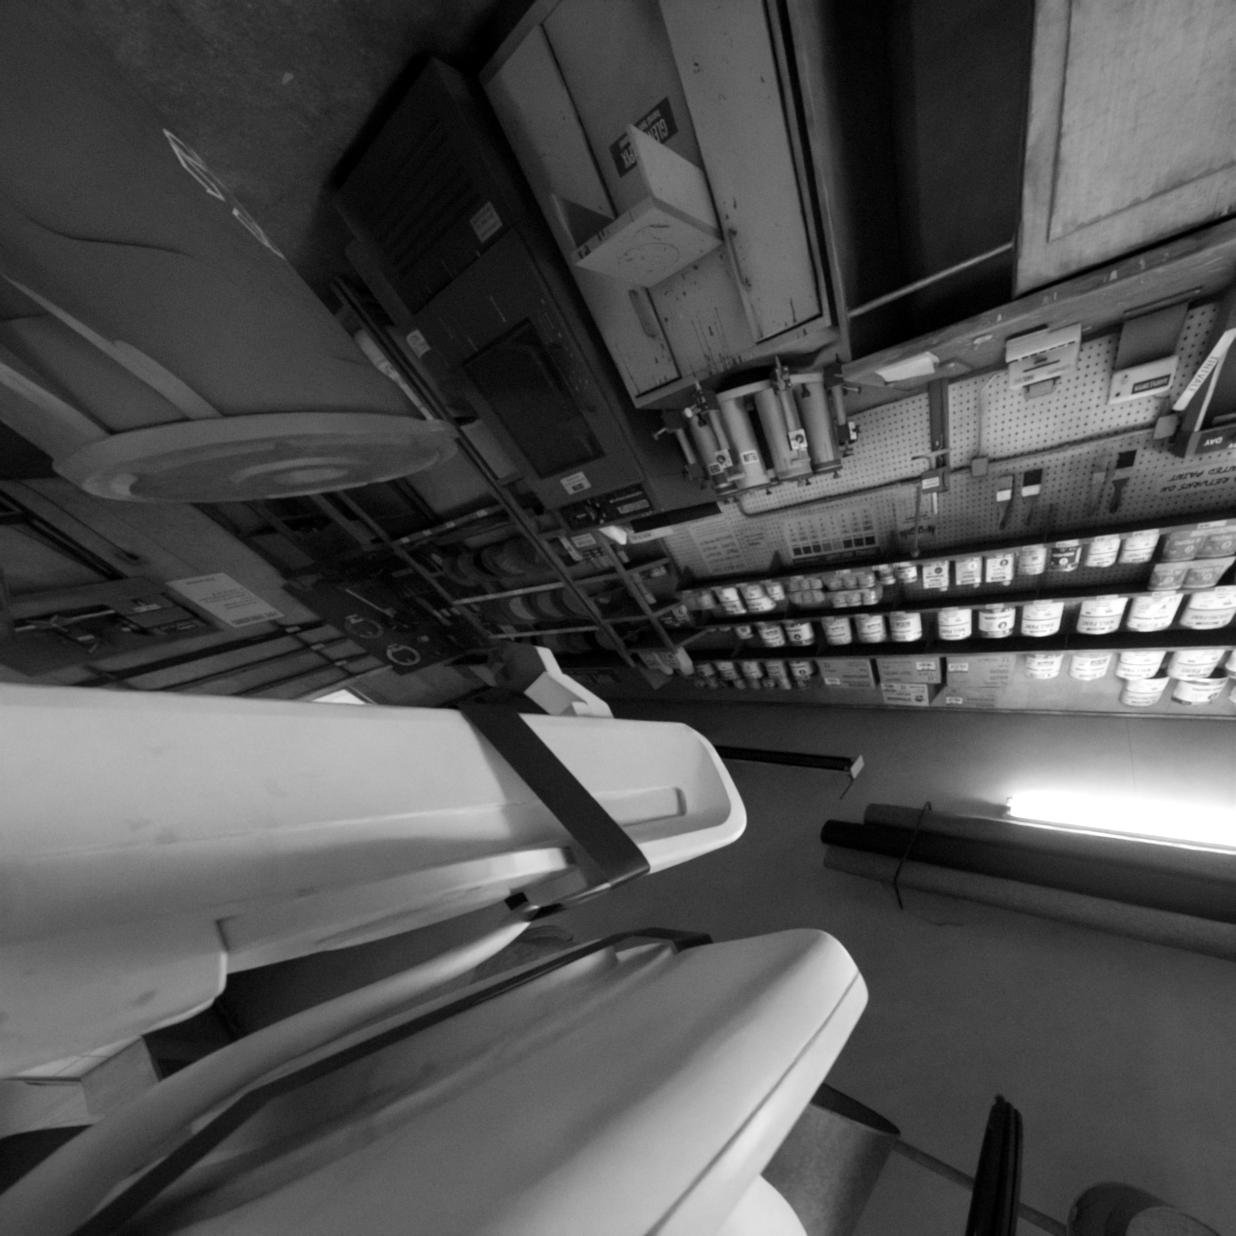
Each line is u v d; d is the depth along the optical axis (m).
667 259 1.049
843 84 0.893
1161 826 1.568
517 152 1.025
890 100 1.065
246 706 0.079
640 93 0.901
